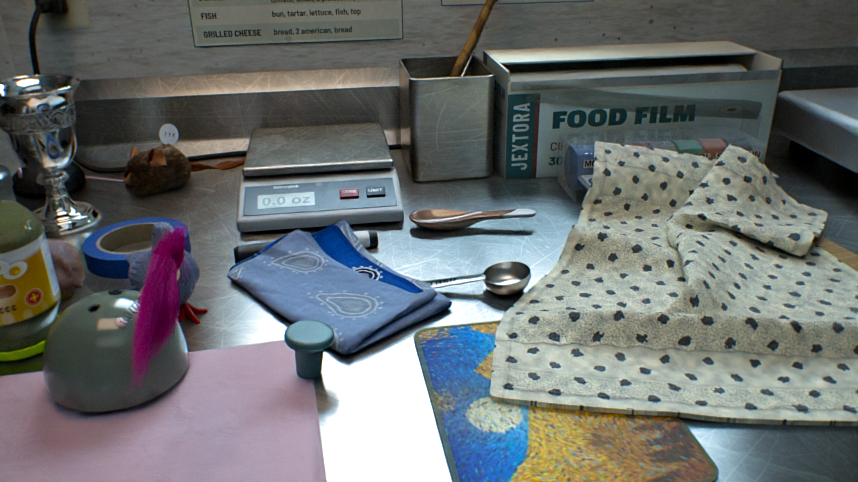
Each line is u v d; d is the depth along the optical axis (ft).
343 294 1.995
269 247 2.209
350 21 3.205
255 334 1.870
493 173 2.931
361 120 3.238
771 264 2.123
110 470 1.417
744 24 3.483
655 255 2.102
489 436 1.496
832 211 2.545
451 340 1.821
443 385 1.654
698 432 1.511
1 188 2.068
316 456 1.446
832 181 2.808
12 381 1.684
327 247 2.233
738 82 2.824
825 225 2.439
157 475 1.403
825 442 1.479
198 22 3.114
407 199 2.690
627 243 2.127
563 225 2.463
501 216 2.410
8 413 1.577
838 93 3.015
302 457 1.444
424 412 1.580
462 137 2.781
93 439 1.499
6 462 1.439
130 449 1.470
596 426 1.521
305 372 1.667
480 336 1.836
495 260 2.233
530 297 1.998
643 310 1.924
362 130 2.927
